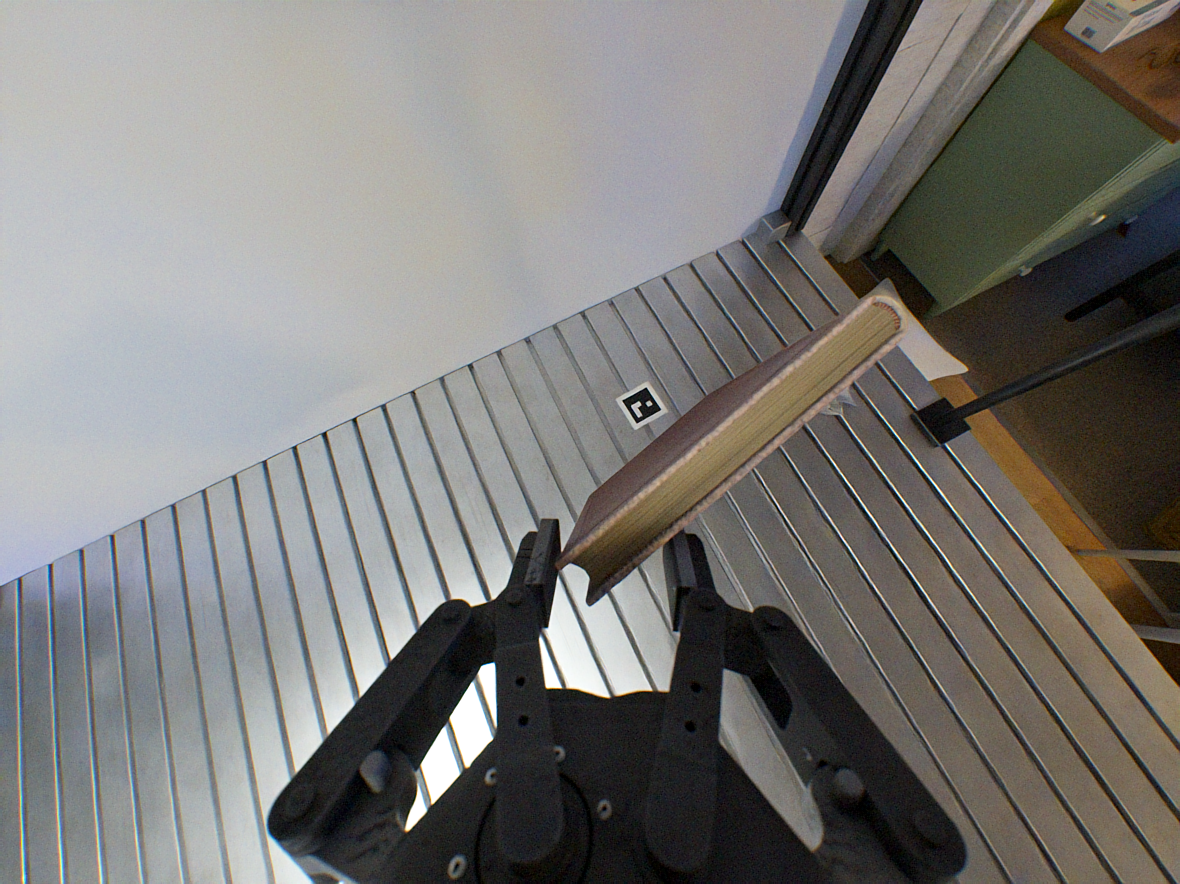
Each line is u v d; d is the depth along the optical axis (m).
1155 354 1.533
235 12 0.252
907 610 0.537
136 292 0.366
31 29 0.222
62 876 0.513
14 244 0.298
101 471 0.530
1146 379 1.506
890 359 0.646
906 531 0.567
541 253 0.552
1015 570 0.542
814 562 0.564
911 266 1.579
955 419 0.570
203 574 0.621
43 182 0.277
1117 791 0.463
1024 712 0.494
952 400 1.537
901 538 0.565
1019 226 1.205
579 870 0.070
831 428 0.619
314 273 0.430
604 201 0.523
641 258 0.659
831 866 0.074
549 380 0.691
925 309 1.659
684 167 0.533
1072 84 0.976
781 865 0.070
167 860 0.510
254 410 0.563
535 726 0.086
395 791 0.086
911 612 0.536
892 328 0.147
